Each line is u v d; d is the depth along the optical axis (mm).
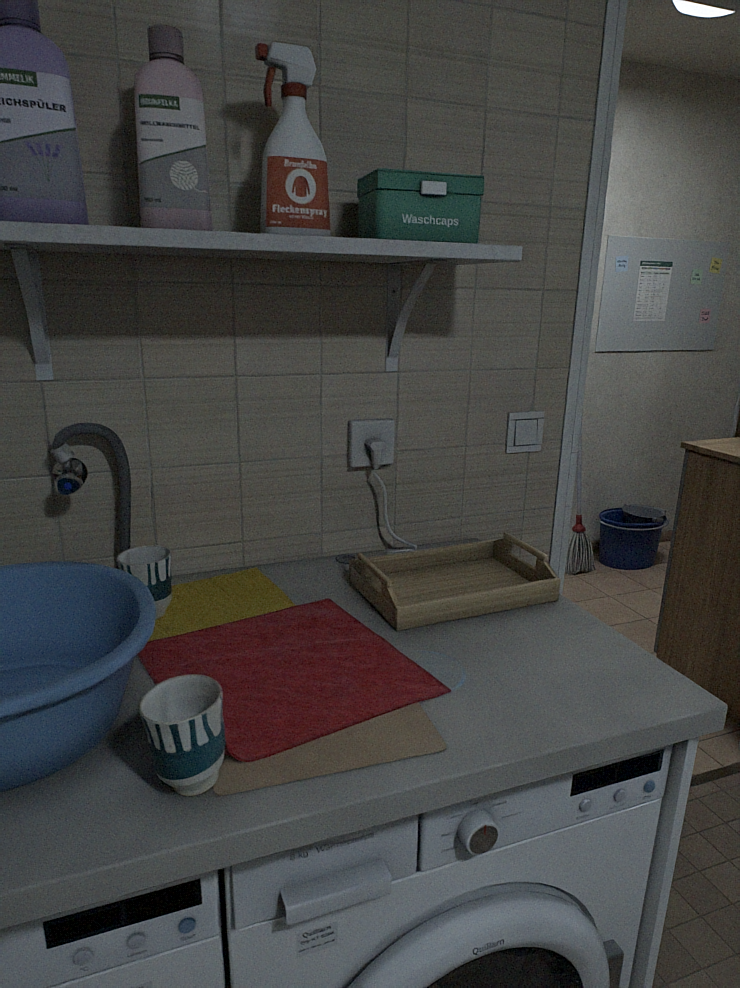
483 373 1306
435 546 1351
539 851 865
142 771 705
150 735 641
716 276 3583
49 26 917
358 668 896
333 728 771
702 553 2358
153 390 1097
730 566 2253
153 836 622
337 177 1107
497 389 1327
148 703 671
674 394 3717
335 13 1038
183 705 703
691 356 3685
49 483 1080
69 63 936
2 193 825
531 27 1152
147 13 952
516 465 1394
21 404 1034
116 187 998
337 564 1253
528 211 1244
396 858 773
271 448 1195
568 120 1223
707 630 2367
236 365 1134
